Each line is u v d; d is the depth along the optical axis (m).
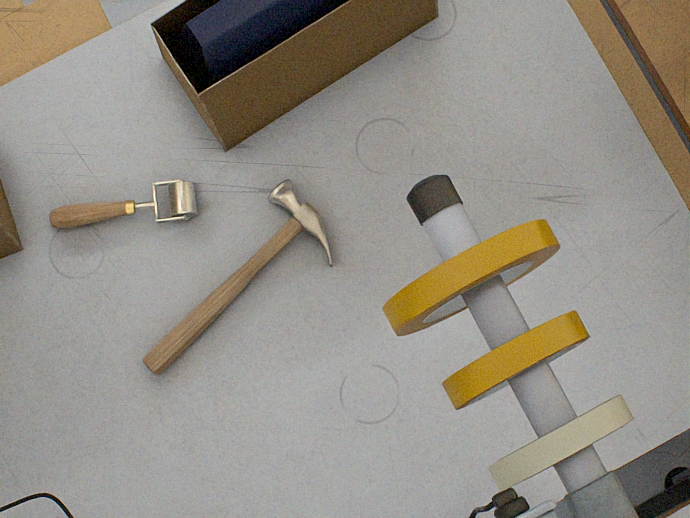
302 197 1.797
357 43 1.763
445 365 1.758
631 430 1.743
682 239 1.787
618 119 1.816
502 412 1.747
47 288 1.775
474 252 0.870
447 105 1.819
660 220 1.792
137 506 1.725
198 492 1.729
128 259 1.782
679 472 2.472
